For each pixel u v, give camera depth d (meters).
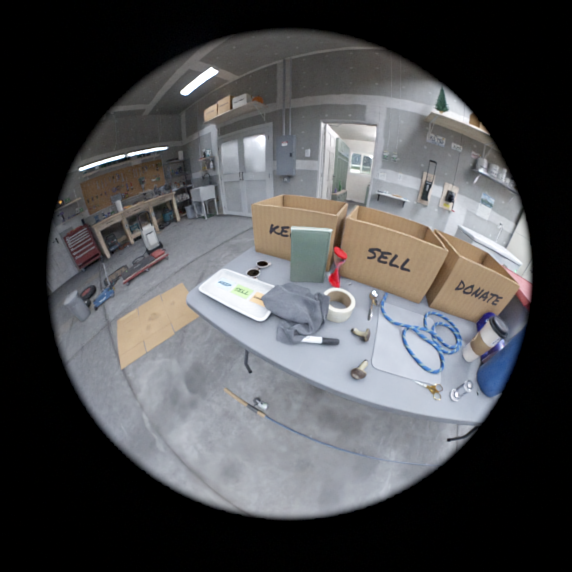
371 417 0.676
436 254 0.382
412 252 0.430
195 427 0.600
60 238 1.233
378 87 1.136
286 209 0.589
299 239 0.503
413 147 1.457
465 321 0.393
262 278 0.620
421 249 0.407
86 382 0.500
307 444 0.587
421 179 1.653
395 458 0.421
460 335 0.341
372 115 1.474
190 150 3.383
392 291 0.540
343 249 0.571
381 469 0.390
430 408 0.209
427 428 0.505
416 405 0.227
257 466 0.469
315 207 0.816
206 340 1.138
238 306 0.496
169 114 2.460
